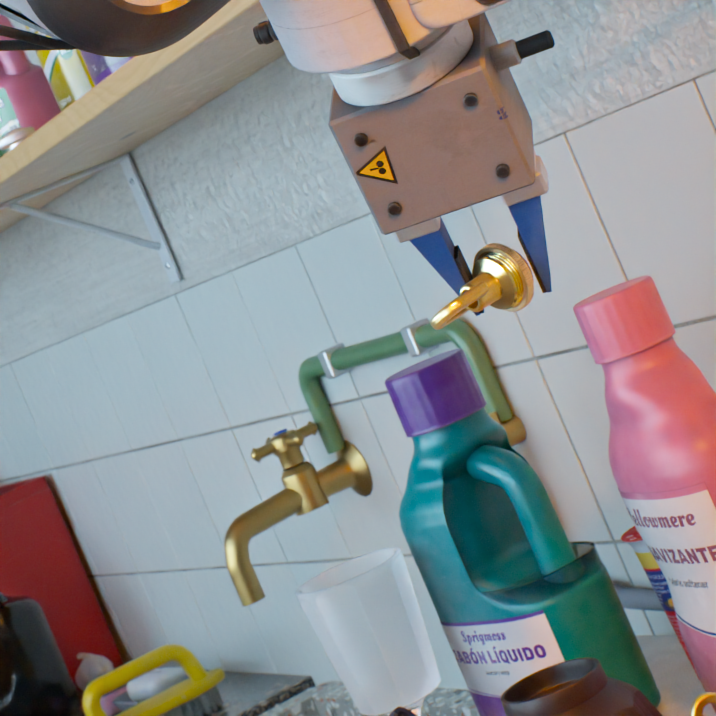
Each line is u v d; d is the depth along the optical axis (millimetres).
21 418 2682
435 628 1850
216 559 2257
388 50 818
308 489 1836
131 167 2066
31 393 2609
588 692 1142
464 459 1322
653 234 1359
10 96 1913
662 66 1296
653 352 1162
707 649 1173
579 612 1280
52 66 1812
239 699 2174
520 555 1331
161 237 2065
